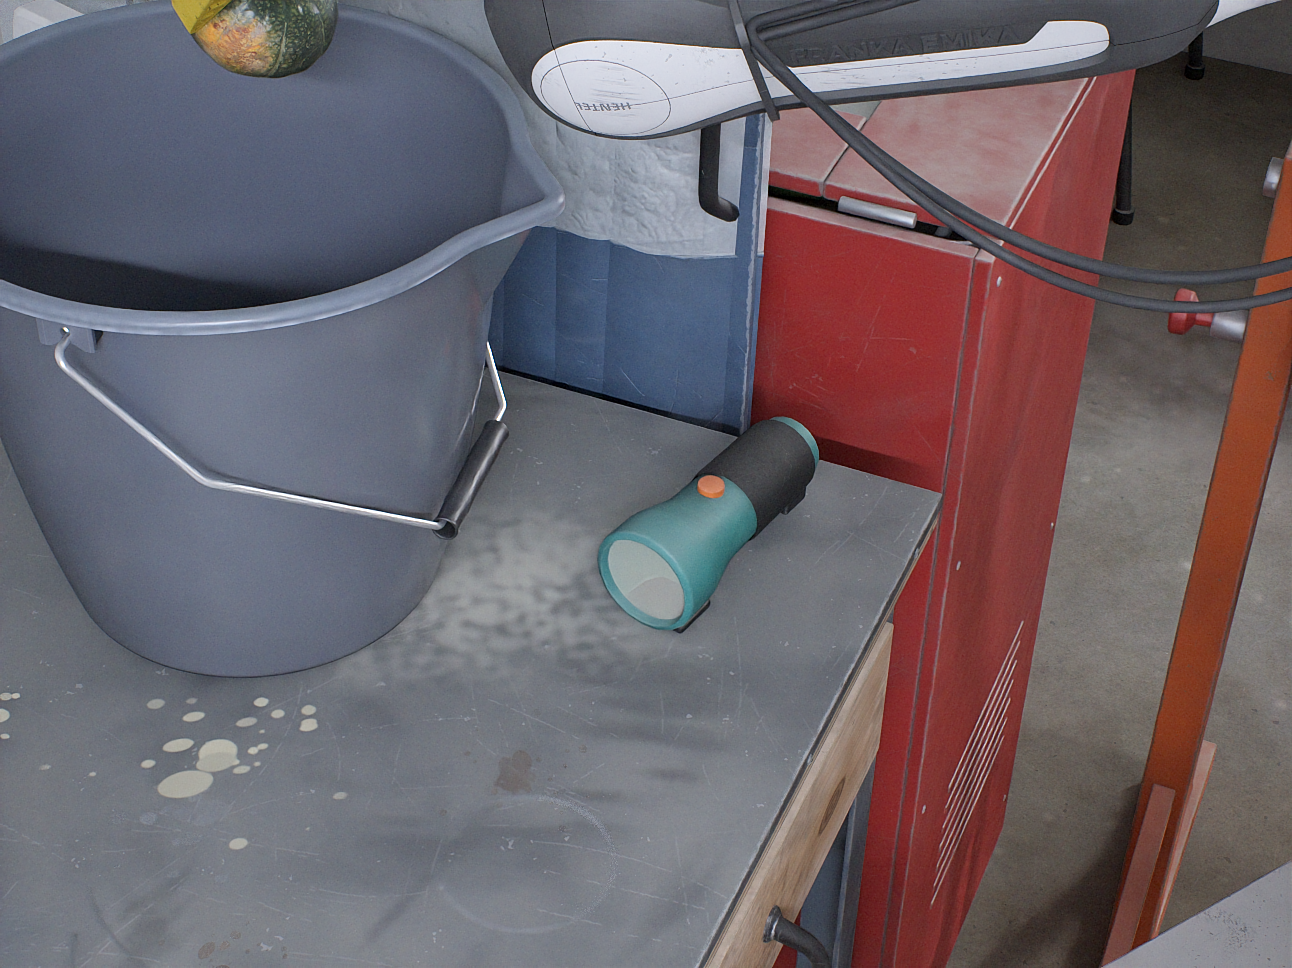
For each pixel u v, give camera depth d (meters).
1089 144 1.654
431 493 1.177
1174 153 3.401
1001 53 0.798
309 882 1.114
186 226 1.294
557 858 1.129
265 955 1.079
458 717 1.203
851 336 1.497
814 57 0.805
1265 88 3.558
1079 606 2.621
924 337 1.474
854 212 1.449
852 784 1.360
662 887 1.115
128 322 1.004
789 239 1.472
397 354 1.078
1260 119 3.484
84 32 1.214
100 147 1.246
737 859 1.130
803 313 1.502
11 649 1.236
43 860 1.121
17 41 1.193
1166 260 3.179
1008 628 1.947
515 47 0.829
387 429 1.108
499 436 1.219
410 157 1.247
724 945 1.158
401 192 1.263
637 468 1.367
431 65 1.208
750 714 1.208
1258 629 2.596
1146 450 2.847
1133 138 3.433
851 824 1.495
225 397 1.049
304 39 1.050
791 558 1.306
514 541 1.313
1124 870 2.074
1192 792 2.326
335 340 1.046
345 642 1.212
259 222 1.302
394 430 1.112
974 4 0.778
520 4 0.817
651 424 1.400
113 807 1.149
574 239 1.401
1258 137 3.442
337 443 1.092
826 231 1.457
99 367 1.041
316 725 1.195
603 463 1.370
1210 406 2.920
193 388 1.044
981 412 1.529
